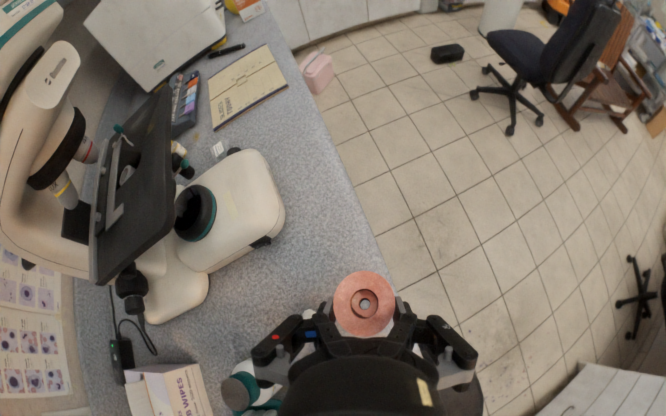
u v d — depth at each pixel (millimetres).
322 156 345
